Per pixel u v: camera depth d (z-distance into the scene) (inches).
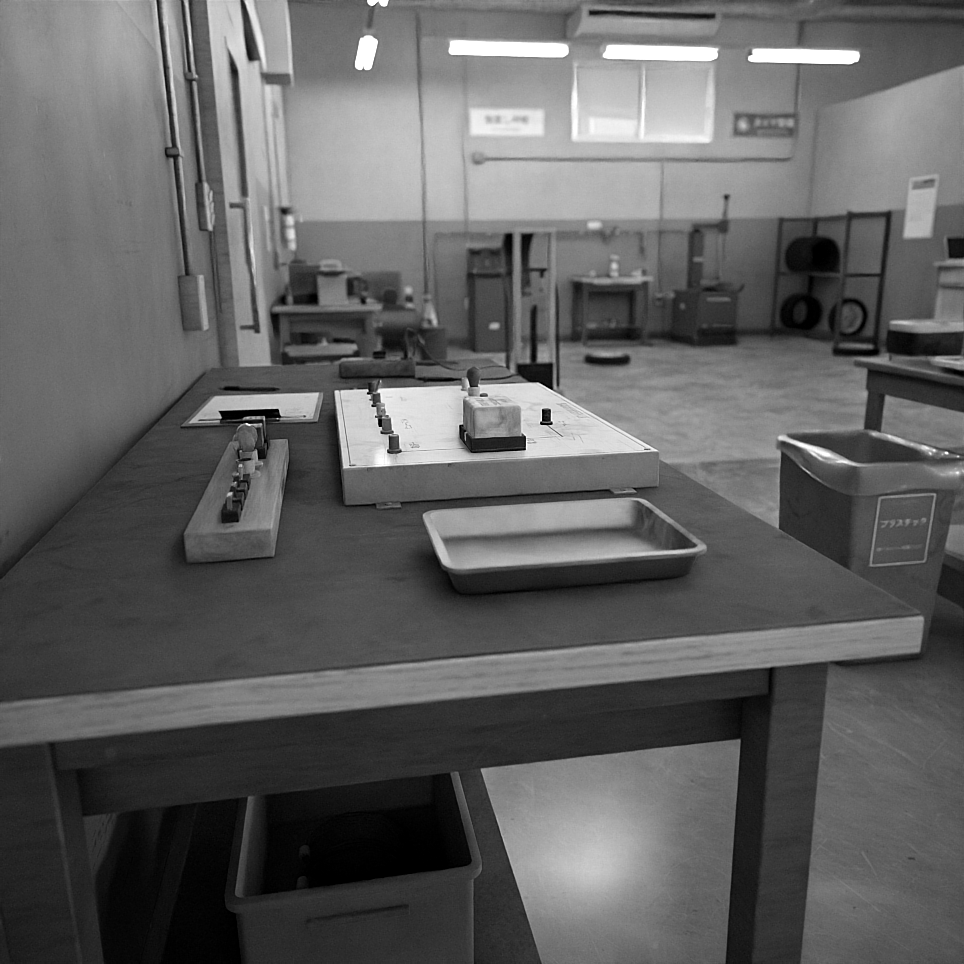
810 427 213.08
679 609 26.90
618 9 370.56
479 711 26.49
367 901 39.74
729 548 32.40
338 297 205.38
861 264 397.43
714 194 426.48
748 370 317.52
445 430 46.02
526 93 398.57
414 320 394.57
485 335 385.78
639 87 409.57
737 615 26.41
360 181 395.15
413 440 43.61
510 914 46.87
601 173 413.92
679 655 25.21
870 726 78.95
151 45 69.22
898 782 70.66
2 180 34.43
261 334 139.38
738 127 420.02
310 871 49.50
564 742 29.75
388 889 39.30
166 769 27.34
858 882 59.59
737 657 25.59
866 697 84.05
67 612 27.32
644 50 345.71
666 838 64.15
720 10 395.86
